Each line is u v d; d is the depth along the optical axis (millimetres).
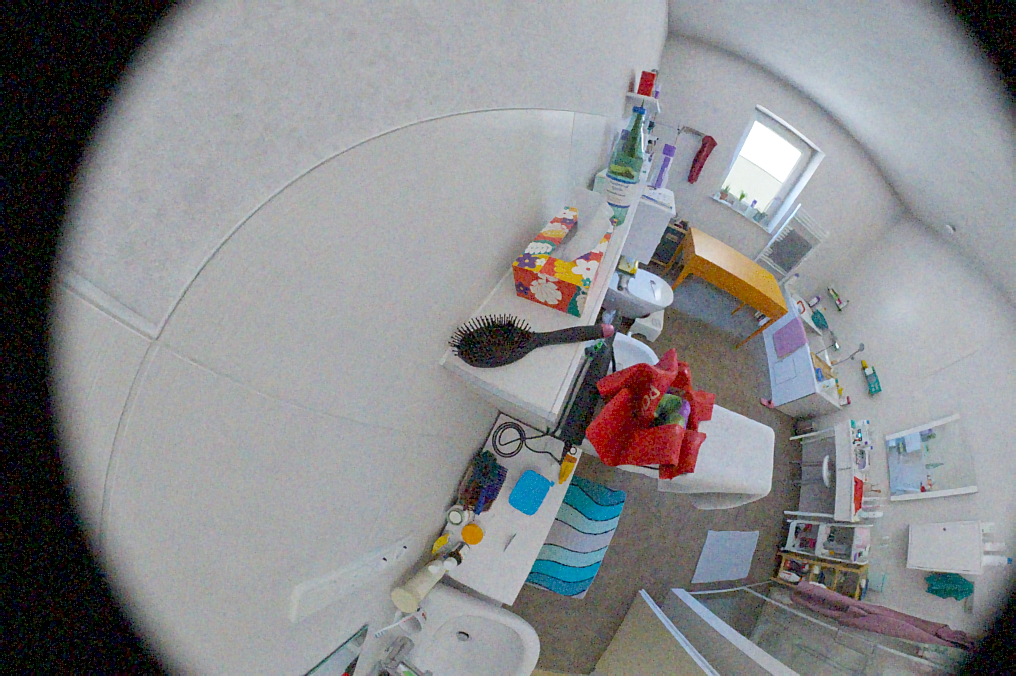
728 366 1711
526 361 271
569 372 268
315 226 61
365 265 111
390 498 199
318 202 56
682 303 2062
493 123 145
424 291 186
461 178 158
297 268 60
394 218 117
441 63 59
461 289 246
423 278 178
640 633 454
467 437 441
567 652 470
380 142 70
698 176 1458
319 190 52
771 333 1857
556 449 585
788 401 1328
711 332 1903
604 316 1557
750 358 1792
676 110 1035
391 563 181
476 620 278
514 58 100
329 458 104
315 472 86
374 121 59
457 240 201
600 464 1244
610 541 978
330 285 88
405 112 72
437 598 249
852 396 822
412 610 151
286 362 65
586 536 982
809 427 1184
